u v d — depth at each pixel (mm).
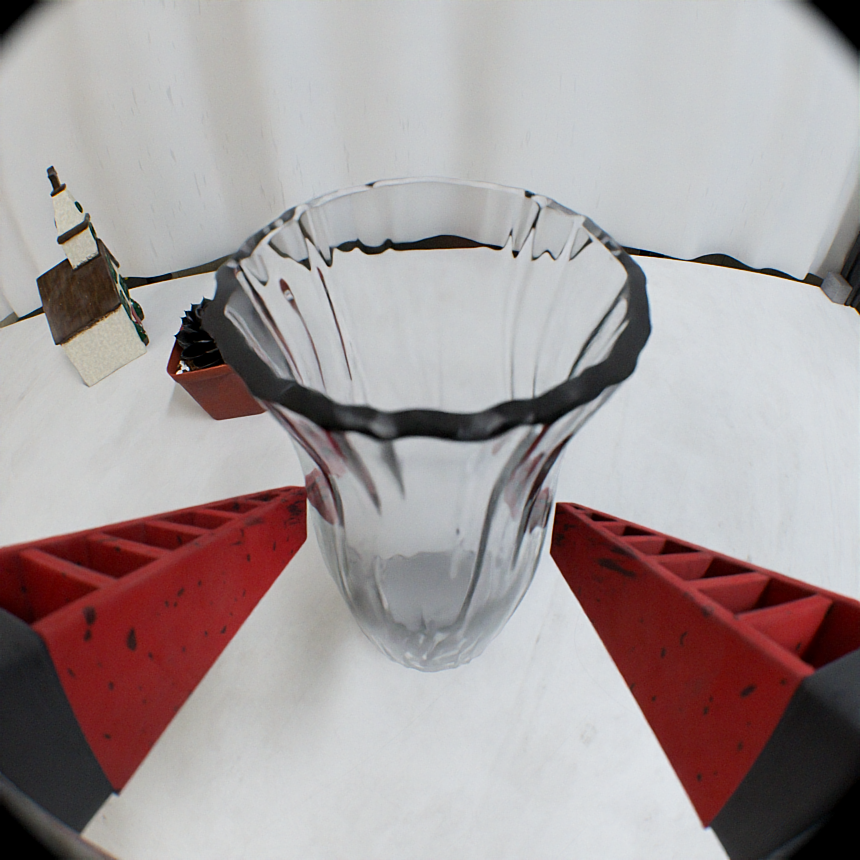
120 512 255
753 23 183
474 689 192
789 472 257
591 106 315
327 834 140
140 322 375
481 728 178
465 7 247
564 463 274
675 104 297
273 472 275
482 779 161
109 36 198
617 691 184
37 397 331
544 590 224
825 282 422
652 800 139
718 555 54
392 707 187
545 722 178
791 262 432
